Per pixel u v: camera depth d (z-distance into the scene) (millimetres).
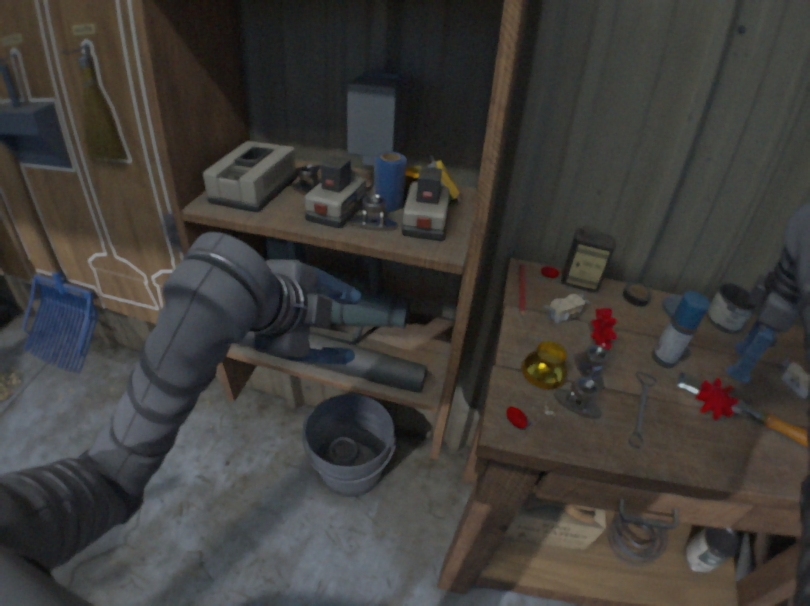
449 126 930
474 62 832
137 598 1116
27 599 101
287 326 460
